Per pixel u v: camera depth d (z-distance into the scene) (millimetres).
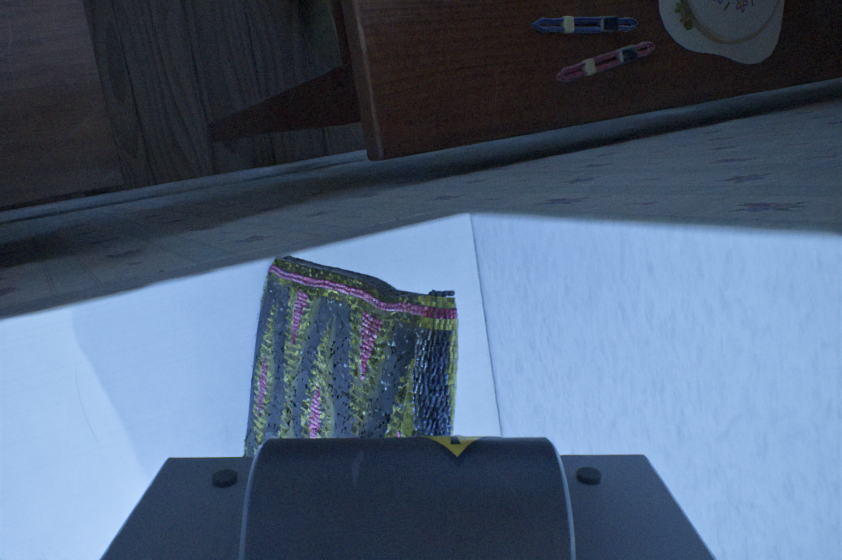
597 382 346
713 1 750
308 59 1328
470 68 636
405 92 609
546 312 369
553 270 356
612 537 154
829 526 254
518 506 140
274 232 447
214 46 1248
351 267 375
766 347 259
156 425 338
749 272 258
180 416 343
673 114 1183
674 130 796
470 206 423
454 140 637
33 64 464
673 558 147
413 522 138
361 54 591
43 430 316
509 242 383
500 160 761
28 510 317
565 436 380
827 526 255
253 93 1287
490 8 639
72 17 471
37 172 472
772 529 276
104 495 331
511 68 656
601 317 333
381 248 382
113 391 327
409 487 142
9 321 305
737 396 276
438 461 147
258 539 136
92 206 1096
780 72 824
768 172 370
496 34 645
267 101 942
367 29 588
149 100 1209
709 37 762
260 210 616
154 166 1224
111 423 328
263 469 145
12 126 463
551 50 674
